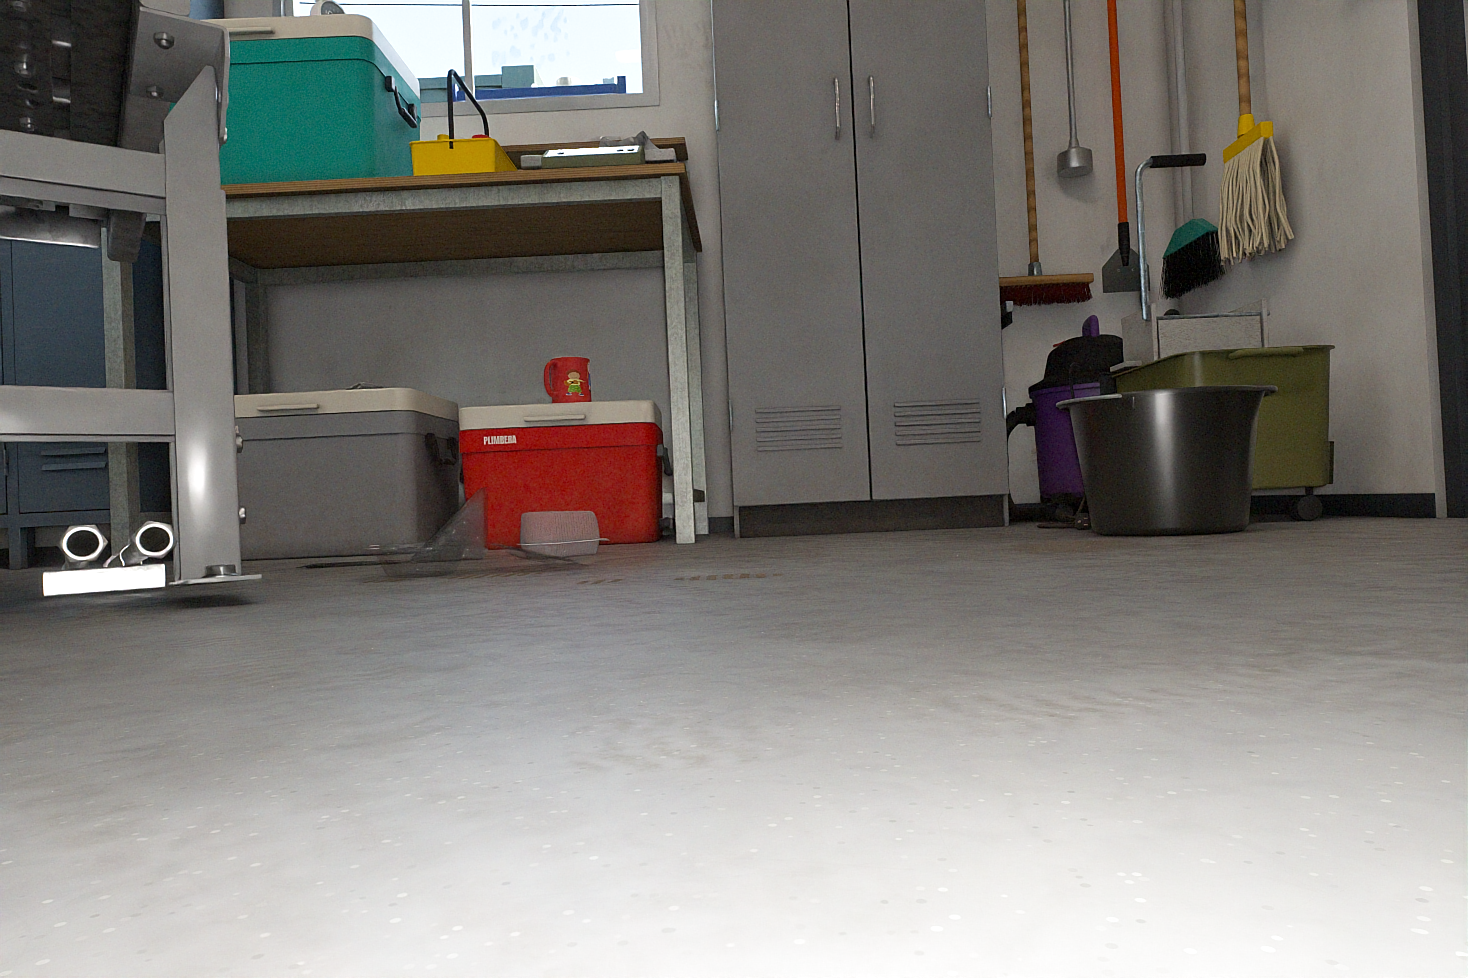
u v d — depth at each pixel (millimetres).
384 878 217
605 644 574
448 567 1498
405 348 2665
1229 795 248
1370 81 1805
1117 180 2589
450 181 2016
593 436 2125
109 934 193
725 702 392
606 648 558
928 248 2166
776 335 2166
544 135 2671
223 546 1015
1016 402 2642
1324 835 218
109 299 2035
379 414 2110
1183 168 2441
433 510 2249
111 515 2027
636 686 435
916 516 2187
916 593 790
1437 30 1655
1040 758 290
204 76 1054
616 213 2270
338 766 317
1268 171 2091
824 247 2169
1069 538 1541
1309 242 2022
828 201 2170
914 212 2168
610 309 2660
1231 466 1463
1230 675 401
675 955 174
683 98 2669
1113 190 2650
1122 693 376
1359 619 541
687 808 257
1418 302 1703
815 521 2190
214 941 188
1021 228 2651
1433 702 339
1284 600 639
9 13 1039
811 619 650
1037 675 420
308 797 283
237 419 2119
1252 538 1329
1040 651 481
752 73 2178
